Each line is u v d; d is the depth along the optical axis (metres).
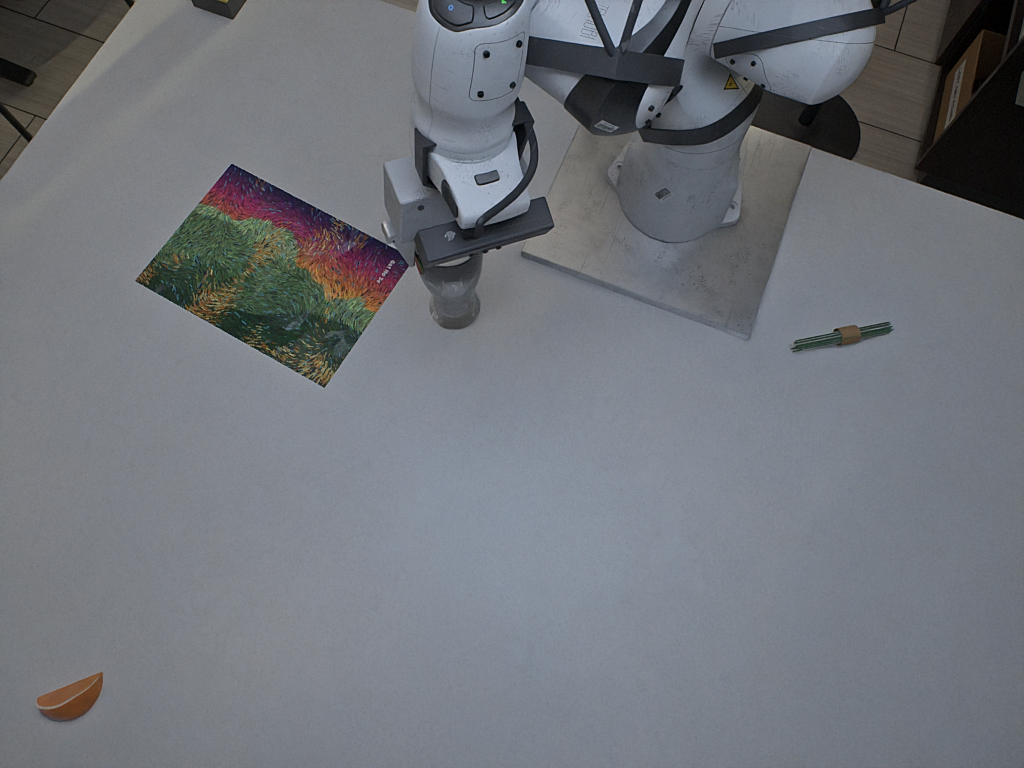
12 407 0.955
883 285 1.042
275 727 0.840
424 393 0.974
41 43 2.235
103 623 0.872
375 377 0.980
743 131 0.869
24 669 0.854
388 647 0.871
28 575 0.888
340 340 0.996
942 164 2.011
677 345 1.005
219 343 0.991
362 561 0.902
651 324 1.014
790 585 0.904
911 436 0.970
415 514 0.922
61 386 0.966
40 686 0.848
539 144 1.106
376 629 0.877
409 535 0.914
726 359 1.000
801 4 0.681
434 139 0.635
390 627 0.878
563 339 1.004
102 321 0.997
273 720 0.842
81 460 0.935
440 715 0.848
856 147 2.163
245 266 1.029
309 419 0.959
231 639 0.870
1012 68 1.699
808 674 0.871
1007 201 2.051
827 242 1.062
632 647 0.877
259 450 0.944
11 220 1.044
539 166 1.093
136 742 0.832
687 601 0.895
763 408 0.978
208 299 1.011
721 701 0.859
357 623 0.879
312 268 1.030
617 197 1.061
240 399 0.966
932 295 1.038
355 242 1.045
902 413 0.980
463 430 0.959
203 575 0.892
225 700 0.848
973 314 1.030
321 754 0.832
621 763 0.836
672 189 0.956
